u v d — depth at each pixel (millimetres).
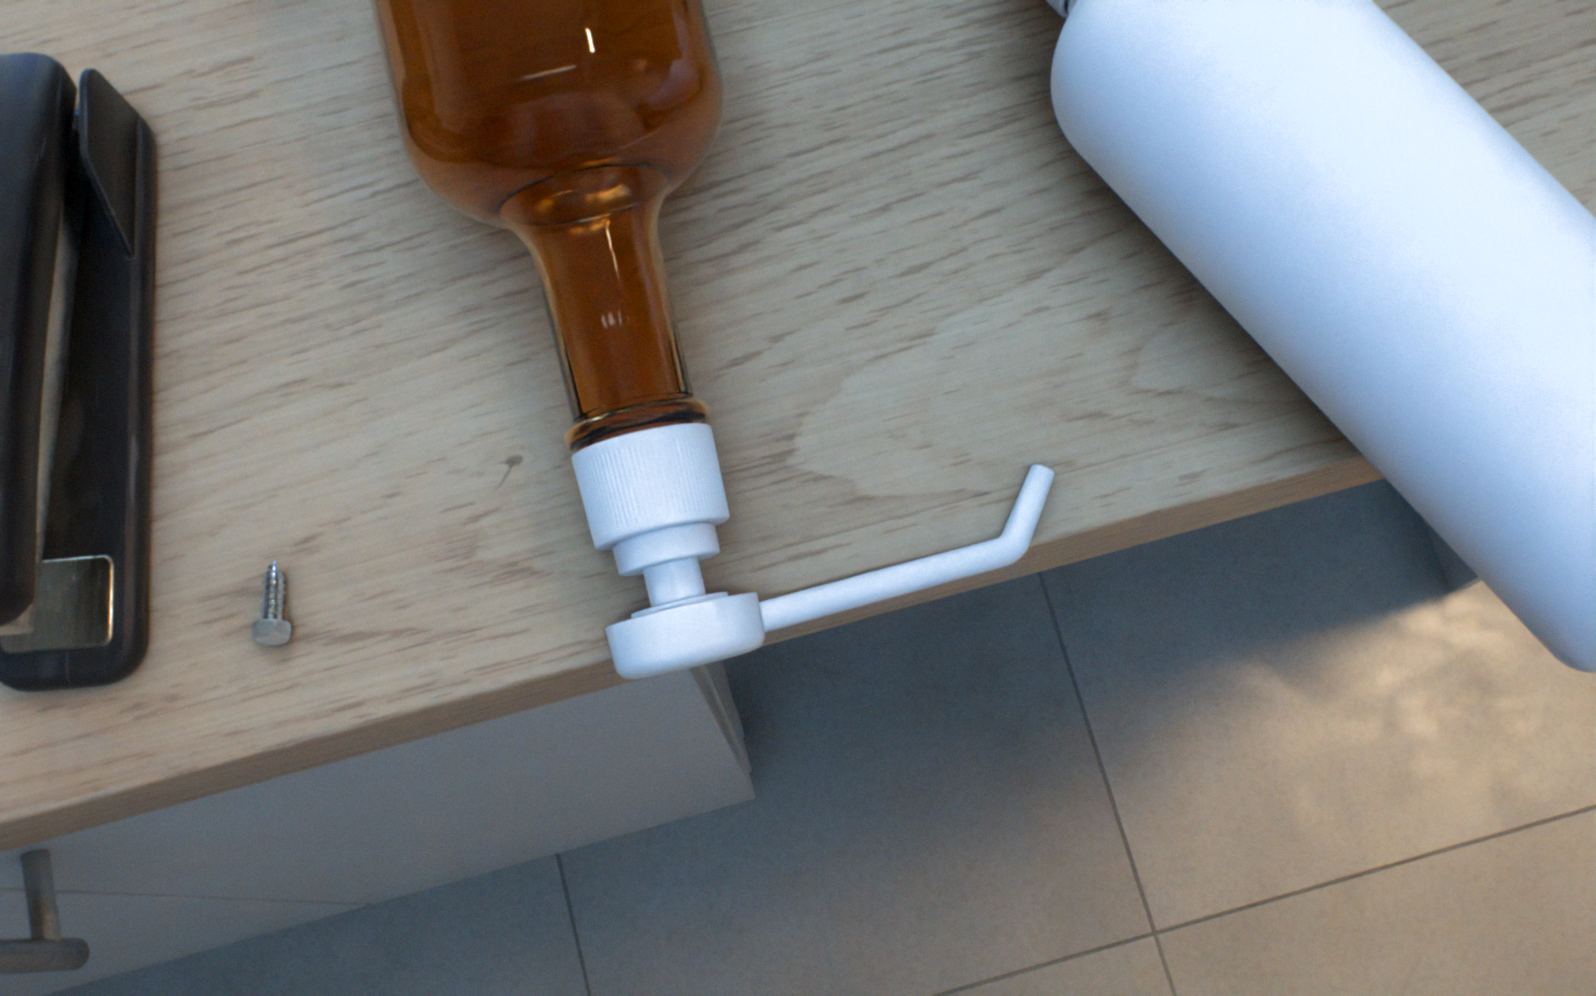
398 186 393
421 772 630
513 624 363
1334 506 1321
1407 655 1288
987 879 1243
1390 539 1313
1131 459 373
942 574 356
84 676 353
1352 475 392
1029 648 1291
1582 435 306
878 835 1253
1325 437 374
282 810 627
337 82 400
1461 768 1264
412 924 1237
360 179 393
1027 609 1300
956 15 404
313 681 360
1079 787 1262
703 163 394
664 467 333
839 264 386
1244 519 1319
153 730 357
